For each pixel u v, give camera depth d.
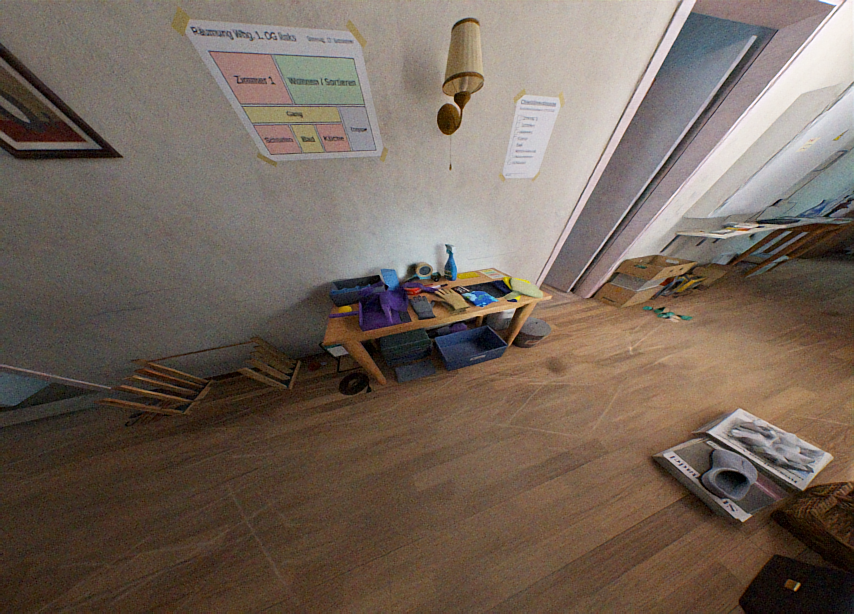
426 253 1.028
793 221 1.523
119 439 1.003
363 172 0.689
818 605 0.440
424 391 1.147
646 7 0.580
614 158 1.397
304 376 1.303
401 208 0.819
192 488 0.805
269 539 0.668
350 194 0.728
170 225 0.650
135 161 0.529
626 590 0.544
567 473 0.776
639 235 1.446
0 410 1.207
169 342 0.997
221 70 0.462
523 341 1.339
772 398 0.989
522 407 1.026
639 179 1.316
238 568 0.617
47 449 0.980
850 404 0.942
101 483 0.839
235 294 0.900
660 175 1.275
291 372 1.297
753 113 0.936
